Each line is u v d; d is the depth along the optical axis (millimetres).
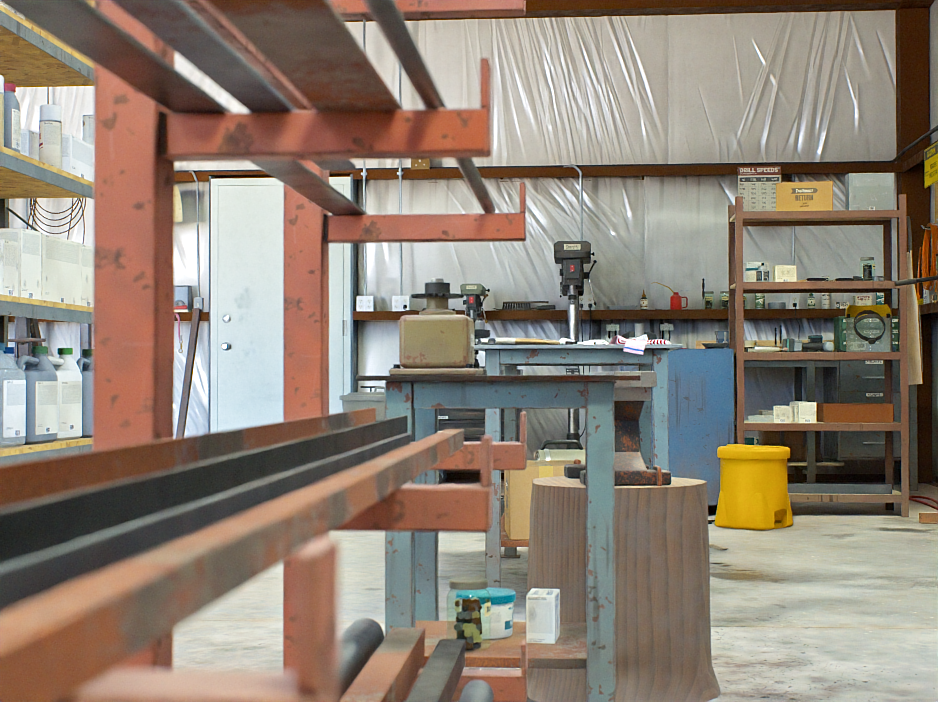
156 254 1277
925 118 9887
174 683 459
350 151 1273
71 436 4405
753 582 5161
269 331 10175
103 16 958
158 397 1279
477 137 1264
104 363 1276
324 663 449
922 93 9892
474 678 2073
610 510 2494
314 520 848
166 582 543
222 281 10209
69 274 4369
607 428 2497
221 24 1570
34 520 668
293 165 1613
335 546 471
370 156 1290
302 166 1636
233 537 655
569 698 3234
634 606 3230
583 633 2785
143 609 514
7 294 3897
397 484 1238
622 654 3221
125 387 1274
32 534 665
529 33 10277
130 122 1279
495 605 2720
